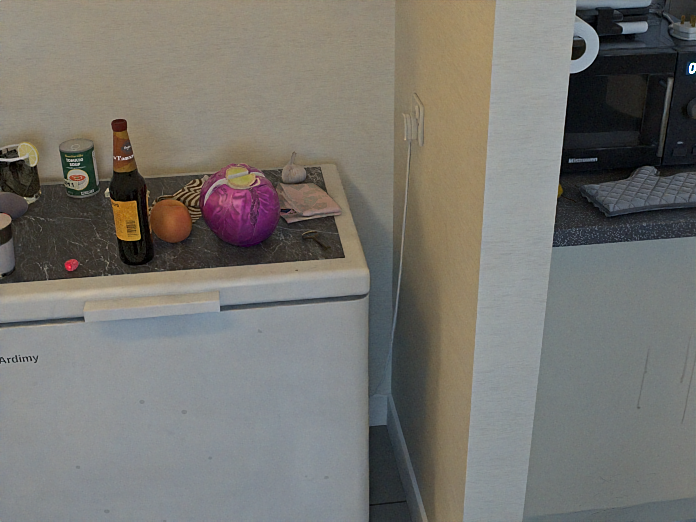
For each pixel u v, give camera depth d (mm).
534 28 1343
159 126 2169
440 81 1708
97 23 2036
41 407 1776
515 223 1496
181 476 1902
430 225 1902
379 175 2304
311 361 1806
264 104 2177
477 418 1681
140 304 1662
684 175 1863
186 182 2072
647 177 1857
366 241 2388
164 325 1724
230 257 1765
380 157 2281
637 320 1896
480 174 1477
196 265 1739
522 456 1740
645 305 1880
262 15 2076
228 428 1858
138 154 2195
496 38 1343
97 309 1649
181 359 1765
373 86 2191
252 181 1750
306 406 1857
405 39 2014
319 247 1795
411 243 2133
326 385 1839
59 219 1919
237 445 1882
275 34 2101
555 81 1387
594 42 1547
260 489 1946
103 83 2102
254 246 1802
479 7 1404
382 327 2522
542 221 1501
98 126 2149
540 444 2024
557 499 2112
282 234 1845
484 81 1410
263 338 1766
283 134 2219
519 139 1425
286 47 2119
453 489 1870
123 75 2100
